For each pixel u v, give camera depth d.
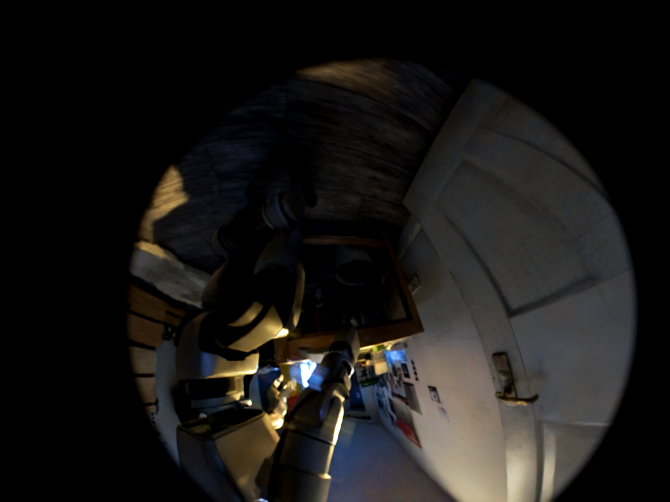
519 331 0.224
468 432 0.445
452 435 0.538
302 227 0.566
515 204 0.175
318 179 0.372
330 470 0.957
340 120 0.188
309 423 0.095
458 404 0.522
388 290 1.136
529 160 0.100
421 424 0.834
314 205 0.467
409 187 0.491
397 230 0.781
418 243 0.688
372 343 0.429
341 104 0.139
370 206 0.572
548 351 0.161
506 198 0.187
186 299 0.485
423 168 0.380
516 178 0.144
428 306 0.695
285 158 0.247
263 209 0.194
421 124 0.225
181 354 0.068
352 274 0.688
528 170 0.114
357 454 1.248
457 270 0.377
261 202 0.333
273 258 0.178
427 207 0.430
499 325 0.272
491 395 0.370
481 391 0.413
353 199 0.511
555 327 0.149
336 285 1.195
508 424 0.218
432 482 0.645
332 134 0.227
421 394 0.822
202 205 0.204
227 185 0.215
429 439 0.736
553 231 0.126
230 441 0.064
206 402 0.073
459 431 0.497
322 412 0.101
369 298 1.251
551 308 0.156
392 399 1.320
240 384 0.130
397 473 0.851
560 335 0.139
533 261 0.179
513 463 0.162
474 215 0.280
